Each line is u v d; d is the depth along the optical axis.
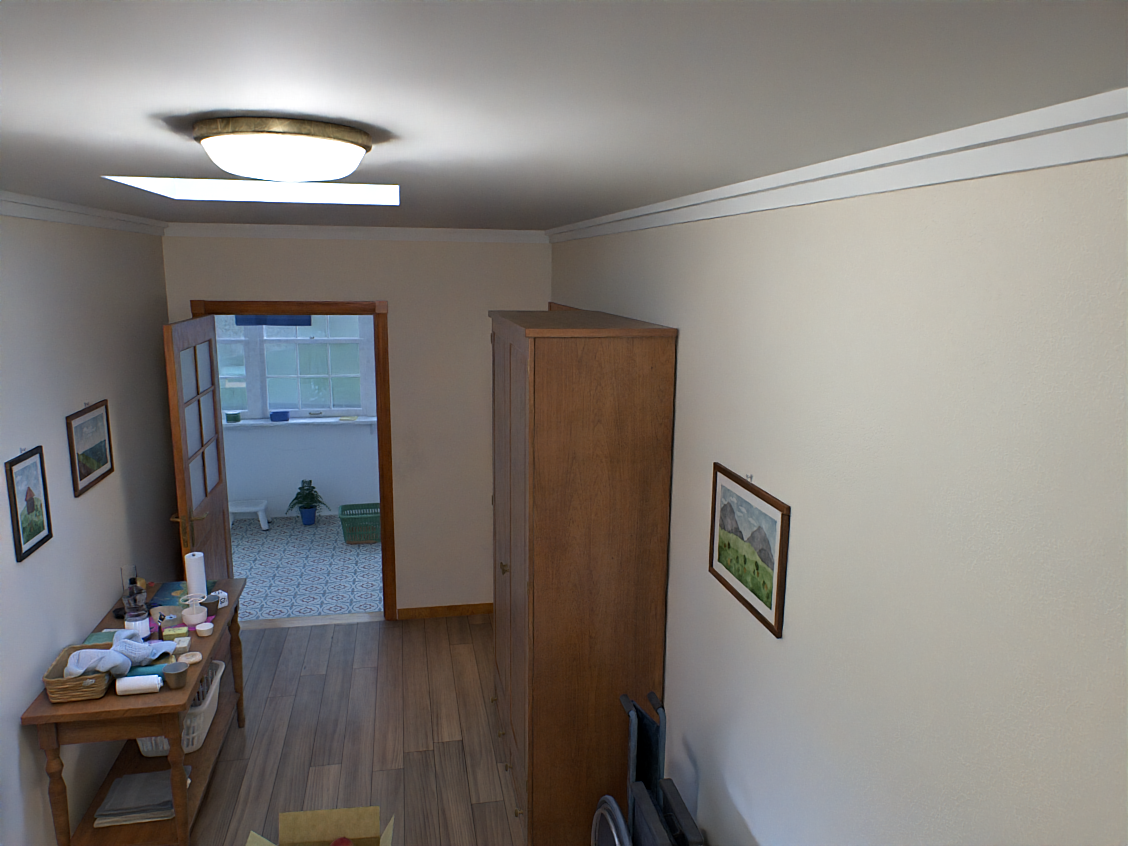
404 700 4.521
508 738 3.724
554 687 3.083
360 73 1.019
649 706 3.179
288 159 1.373
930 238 1.521
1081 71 0.963
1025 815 1.326
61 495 3.299
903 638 1.639
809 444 1.996
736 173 2.015
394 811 3.599
